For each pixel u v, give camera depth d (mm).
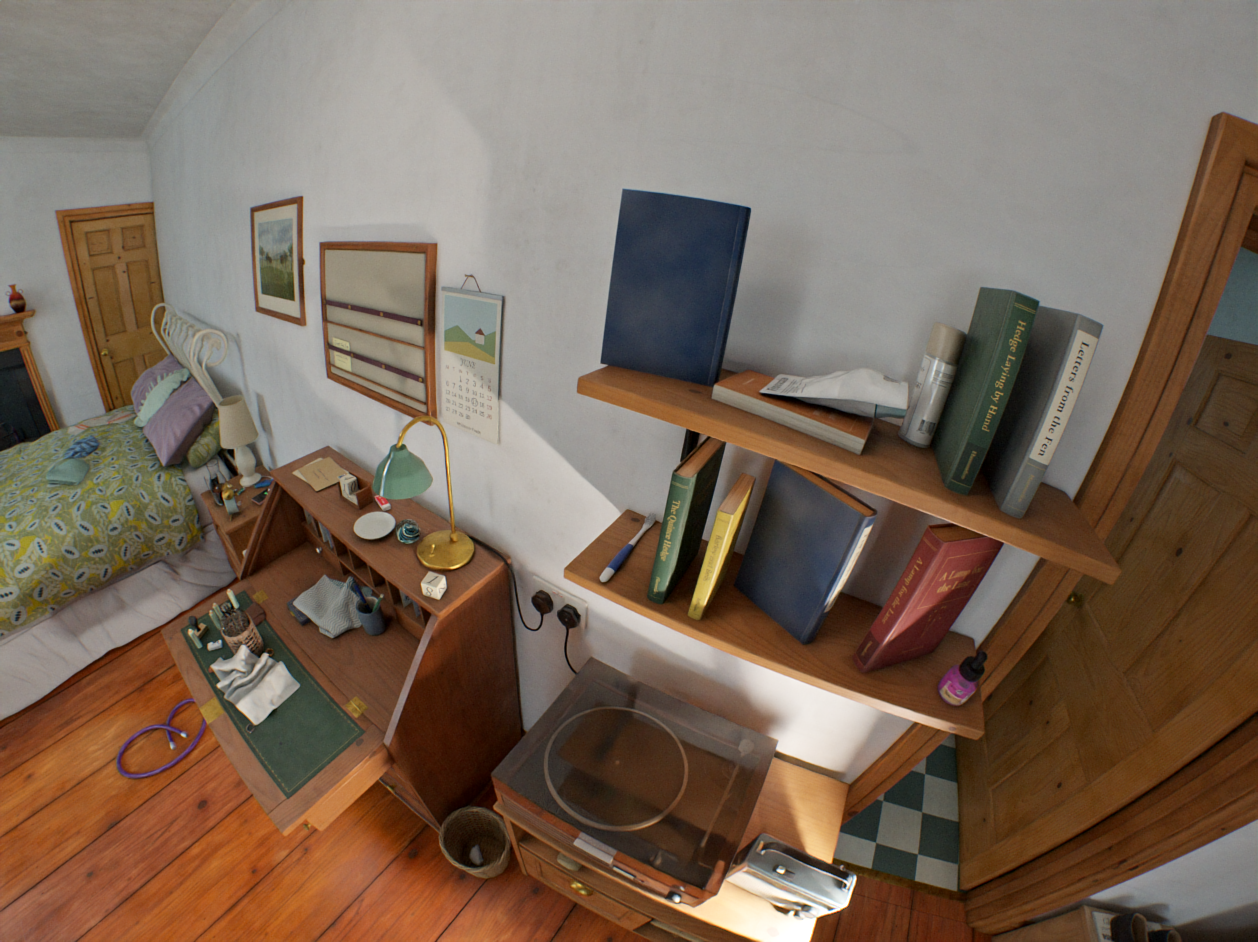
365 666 934
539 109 606
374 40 677
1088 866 605
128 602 1244
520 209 696
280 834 932
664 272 512
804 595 566
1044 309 357
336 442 1300
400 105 717
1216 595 574
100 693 1017
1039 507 401
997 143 359
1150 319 331
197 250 1626
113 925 482
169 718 1082
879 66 385
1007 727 1270
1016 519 367
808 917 530
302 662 884
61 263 1598
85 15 530
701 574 572
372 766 752
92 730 888
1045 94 301
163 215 1932
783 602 598
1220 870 395
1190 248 264
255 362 1508
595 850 579
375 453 1187
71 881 505
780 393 497
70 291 1718
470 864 1057
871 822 1293
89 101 1014
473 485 1010
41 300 1548
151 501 1322
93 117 1184
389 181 806
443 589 859
